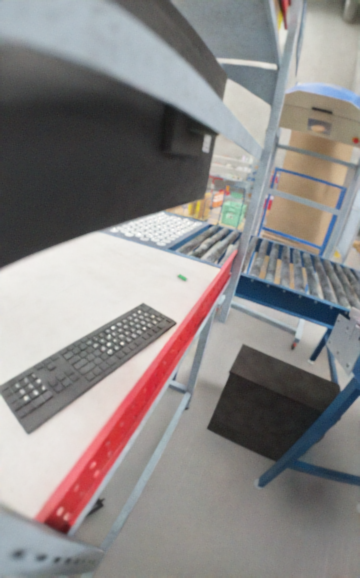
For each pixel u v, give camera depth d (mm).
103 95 164
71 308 638
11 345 479
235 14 365
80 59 80
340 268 1402
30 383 399
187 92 180
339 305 956
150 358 540
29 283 700
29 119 131
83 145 176
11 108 116
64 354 478
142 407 412
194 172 407
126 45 98
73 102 149
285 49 536
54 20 56
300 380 1028
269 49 510
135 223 1457
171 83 154
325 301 963
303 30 626
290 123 1437
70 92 142
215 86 353
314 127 1297
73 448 332
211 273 982
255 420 1083
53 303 640
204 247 1244
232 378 1035
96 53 85
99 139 184
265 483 979
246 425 1128
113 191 237
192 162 383
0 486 241
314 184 2147
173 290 815
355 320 724
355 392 591
